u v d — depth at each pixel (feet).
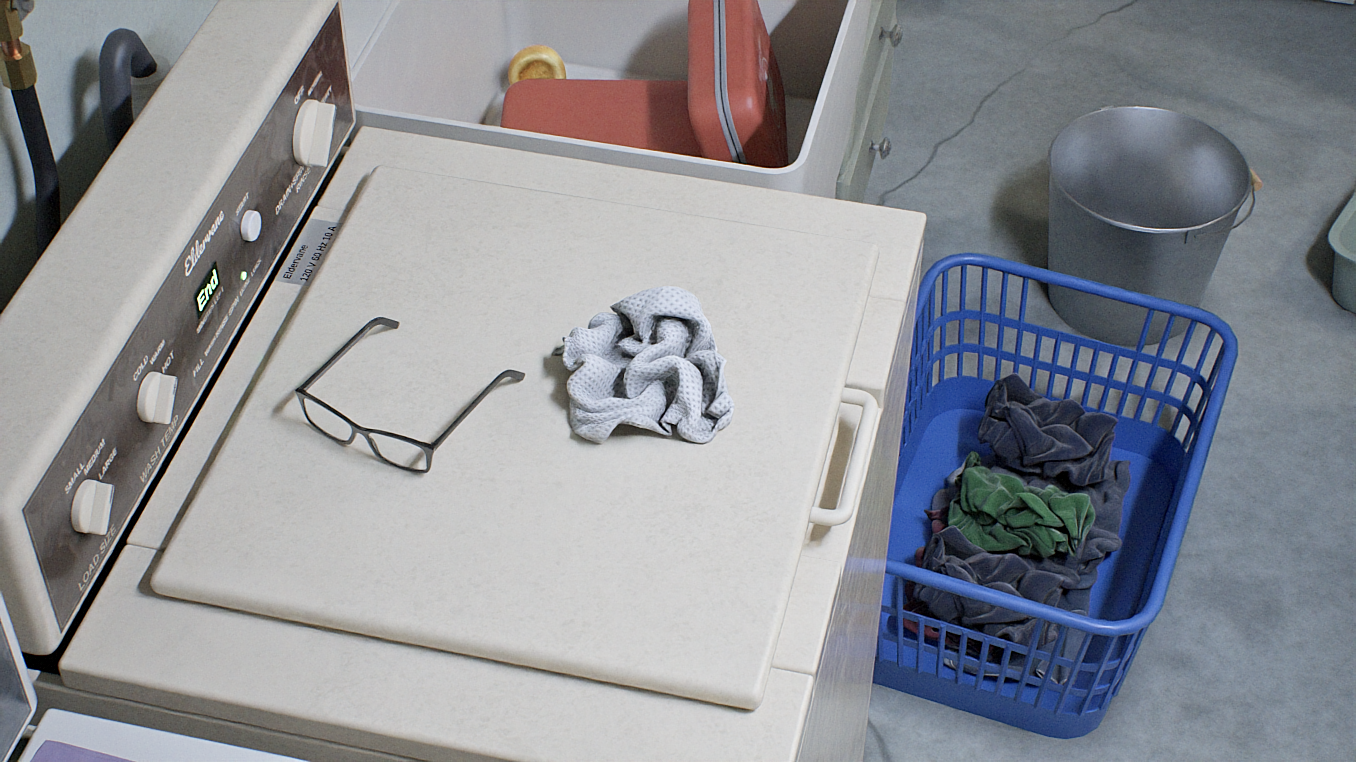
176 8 7.063
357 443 5.668
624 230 6.300
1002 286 9.618
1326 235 11.046
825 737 6.009
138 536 5.523
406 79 7.756
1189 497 8.520
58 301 5.340
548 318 6.023
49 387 5.120
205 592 5.311
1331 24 12.400
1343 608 9.260
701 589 5.316
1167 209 10.717
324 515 5.483
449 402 5.780
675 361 5.681
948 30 12.328
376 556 5.385
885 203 11.204
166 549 5.409
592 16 8.823
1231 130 11.672
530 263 6.191
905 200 11.223
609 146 6.991
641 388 5.741
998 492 9.110
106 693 5.258
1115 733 8.773
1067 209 10.016
